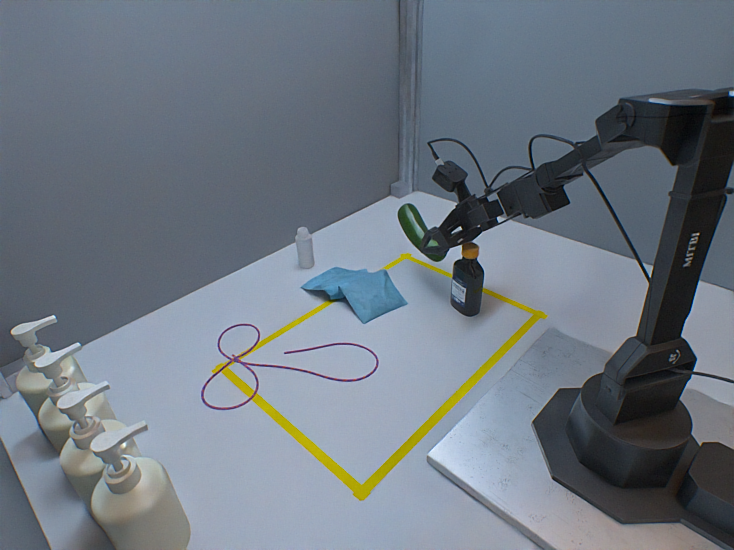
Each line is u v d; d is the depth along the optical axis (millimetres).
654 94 472
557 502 579
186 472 657
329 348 854
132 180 846
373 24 1108
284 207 1120
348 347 853
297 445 685
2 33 648
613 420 568
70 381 603
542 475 610
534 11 974
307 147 1103
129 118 804
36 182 742
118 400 775
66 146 753
